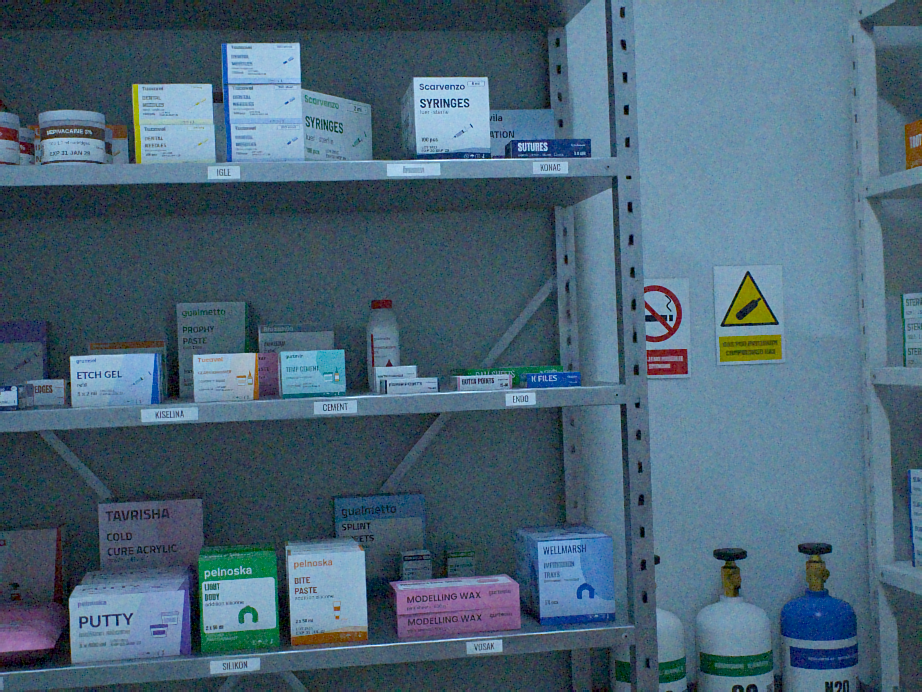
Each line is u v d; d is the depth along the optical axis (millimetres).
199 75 2431
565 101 2487
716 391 2590
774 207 2614
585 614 2108
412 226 2494
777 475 2610
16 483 2371
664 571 2570
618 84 2074
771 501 2607
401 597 2047
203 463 2426
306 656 1987
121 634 1968
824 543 2530
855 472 2637
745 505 2598
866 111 2536
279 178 1987
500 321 2520
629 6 2078
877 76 2653
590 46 2555
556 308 2496
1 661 1944
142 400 1985
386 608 2288
